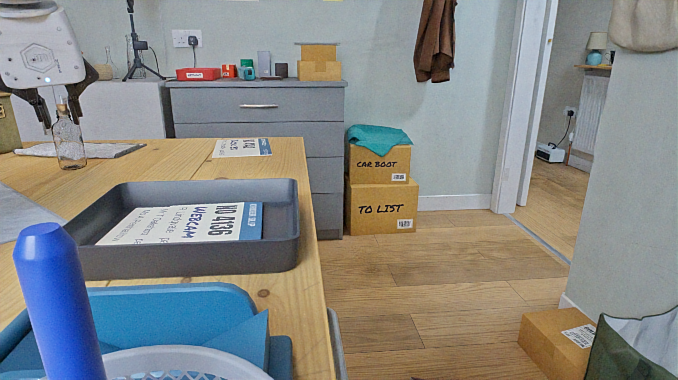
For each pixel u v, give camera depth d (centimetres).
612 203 124.9
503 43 225.9
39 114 60.3
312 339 26.7
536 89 237.9
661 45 101.2
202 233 39.9
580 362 112.0
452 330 143.8
